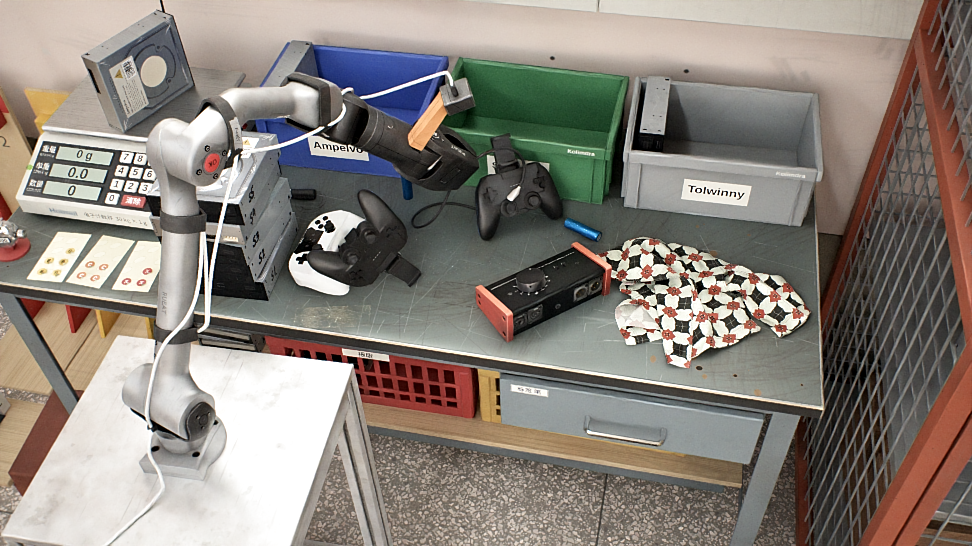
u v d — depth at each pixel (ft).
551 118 5.798
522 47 5.808
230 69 6.439
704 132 5.630
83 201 5.248
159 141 3.532
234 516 4.045
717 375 4.477
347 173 5.599
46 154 5.385
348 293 4.916
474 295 4.881
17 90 7.032
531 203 5.049
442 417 6.602
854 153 5.849
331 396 4.478
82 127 5.379
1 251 5.181
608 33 5.608
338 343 4.778
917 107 5.524
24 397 7.566
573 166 5.183
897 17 4.994
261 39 6.196
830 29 5.125
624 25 5.546
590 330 4.694
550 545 6.541
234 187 4.489
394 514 6.742
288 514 4.045
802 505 6.341
